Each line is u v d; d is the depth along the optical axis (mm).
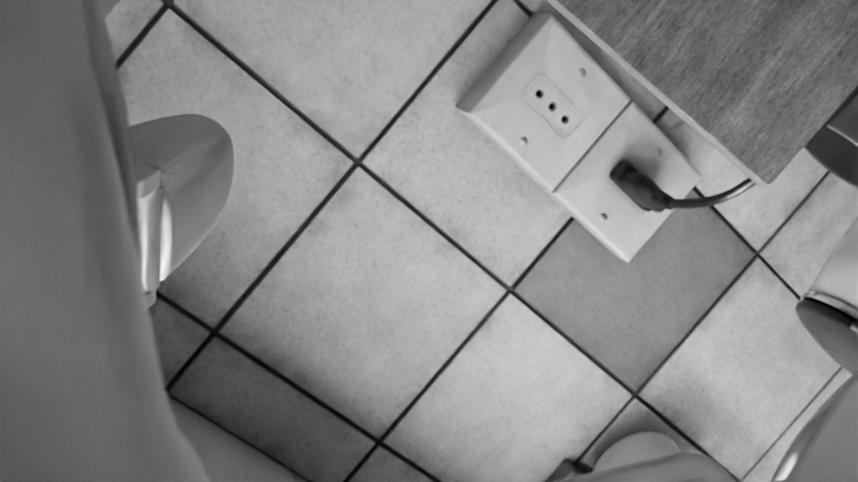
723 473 72
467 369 668
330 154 586
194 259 581
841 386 90
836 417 75
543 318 678
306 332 620
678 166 634
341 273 614
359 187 599
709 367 737
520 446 704
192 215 150
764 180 361
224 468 572
